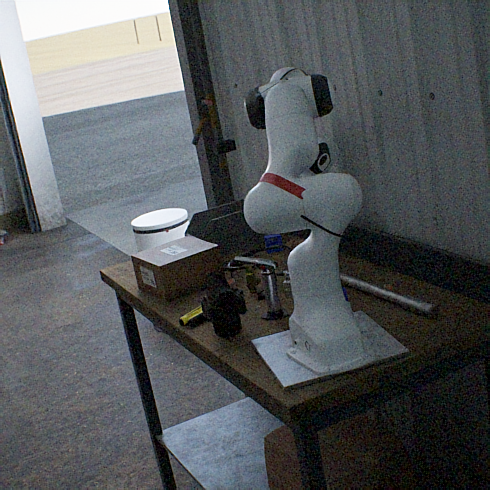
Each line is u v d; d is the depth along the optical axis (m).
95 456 3.463
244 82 3.040
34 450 3.600
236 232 2.813
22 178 7.422
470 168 2.047
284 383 1.810
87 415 3.842
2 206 7.819
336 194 1.803
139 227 4.521
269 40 2.782
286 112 1.892
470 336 1.909
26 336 4.984
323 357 1.825
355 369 1.827
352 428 2.349
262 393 1.837
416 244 2.241
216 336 2.158
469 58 1.937
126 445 3.510
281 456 2.315
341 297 1.890
